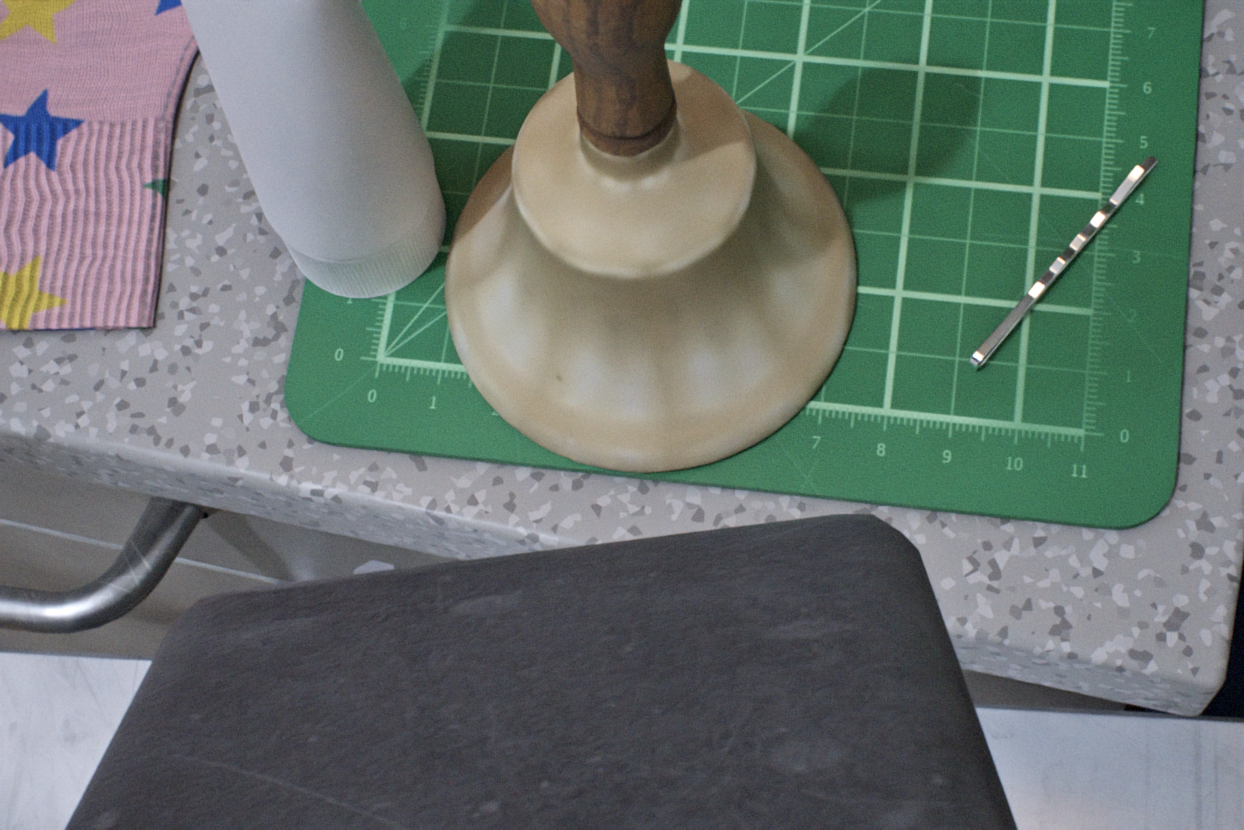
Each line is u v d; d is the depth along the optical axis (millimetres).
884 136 453
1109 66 455
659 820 67
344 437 439
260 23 348
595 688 77
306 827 70
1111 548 423
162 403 447
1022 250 442
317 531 556
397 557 561
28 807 497
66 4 478
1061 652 418
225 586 643
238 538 583
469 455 435
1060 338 435
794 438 432
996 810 66
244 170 464
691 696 75
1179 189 445
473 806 69
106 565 655
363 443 438
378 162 396
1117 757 484
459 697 78
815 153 453
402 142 401
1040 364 434
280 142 385
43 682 506
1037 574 422
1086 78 455
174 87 470
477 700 77
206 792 73
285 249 457
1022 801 482
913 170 450
